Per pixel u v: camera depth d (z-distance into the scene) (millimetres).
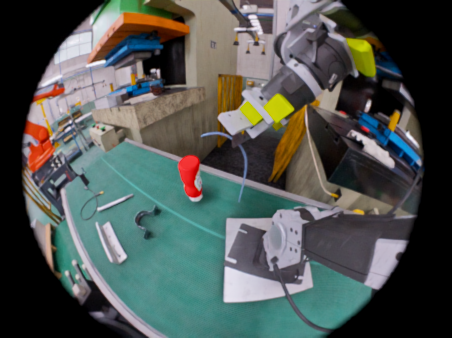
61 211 729
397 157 215
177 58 1329
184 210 370
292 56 122
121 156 580
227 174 509
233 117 105
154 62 1371
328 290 145
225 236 312
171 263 241
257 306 160
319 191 585
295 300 154
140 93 864
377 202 305
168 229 316
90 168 486
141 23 361
